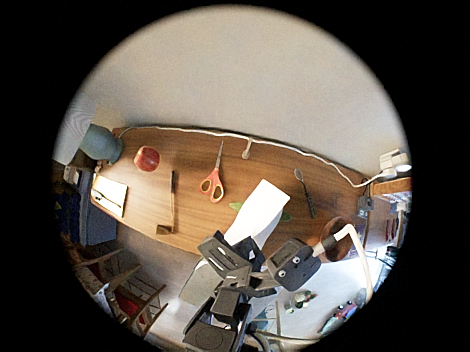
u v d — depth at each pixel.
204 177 0.356
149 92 0.230
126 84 0.181
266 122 0.317
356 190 0.354
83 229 0.530
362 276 0.901
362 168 0.343
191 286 0.458
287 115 0.263
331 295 0.893
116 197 0.339
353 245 0.311
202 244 0.147
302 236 0.328
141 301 0.568
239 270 0.134
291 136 0.348
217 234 0.155
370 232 0.318
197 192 0.349
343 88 0.120
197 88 0.227
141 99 0.255
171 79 0.195
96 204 0.332
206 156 0.367
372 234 0.316
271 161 0.367
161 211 0.337
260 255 0.175
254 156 0.369
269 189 0.262
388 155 0.177
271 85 0.188
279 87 0.187
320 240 0.304
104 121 0.357
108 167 0.361
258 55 0.127
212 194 0.341
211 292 0.454
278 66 0.139
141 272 0.969
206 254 0.150
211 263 0.152
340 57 0.069
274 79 0.171
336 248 0.299
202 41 0.107
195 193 0.348
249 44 0.108
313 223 0.334
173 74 0.180
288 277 0.083
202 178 0.356
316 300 0.898
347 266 0.973
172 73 0.177
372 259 0.947
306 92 0.173
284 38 0.082
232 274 0.134
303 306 0.789
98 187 0.344
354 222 0.331
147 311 0.537
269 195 0.255
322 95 0.162
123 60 0.105
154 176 0.356
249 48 0.116
